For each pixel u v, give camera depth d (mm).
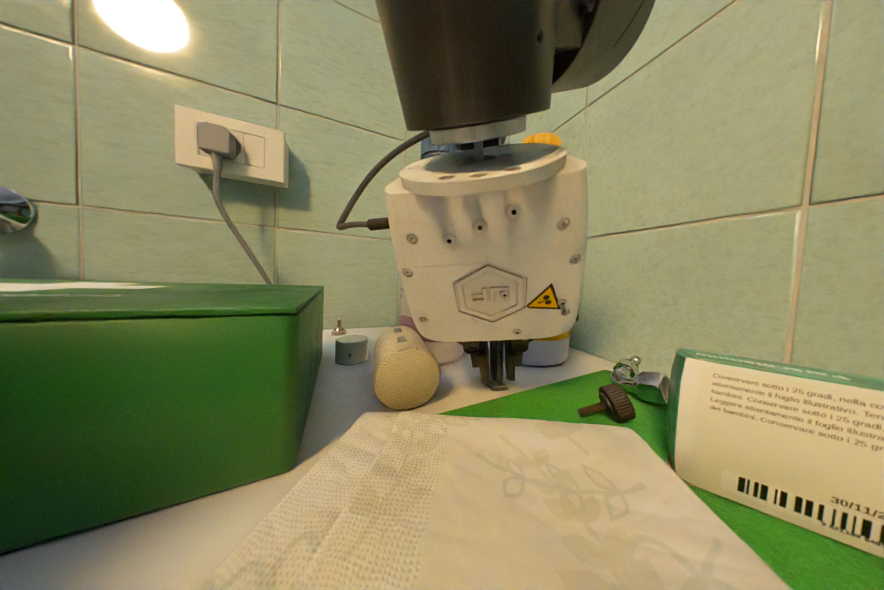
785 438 93
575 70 100
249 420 99
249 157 337
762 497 96
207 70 340
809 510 90
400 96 83
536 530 82
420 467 106
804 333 175
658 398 170
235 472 98
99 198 305
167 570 72
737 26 211
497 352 203
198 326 90
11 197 273
